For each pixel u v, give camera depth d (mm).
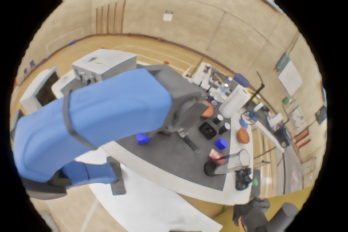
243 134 549
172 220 300
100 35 4426
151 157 370
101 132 68
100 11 2567
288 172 1389
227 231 369
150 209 318
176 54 3122
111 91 67
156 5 2400
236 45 2753
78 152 62
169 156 389
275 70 2265
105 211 571
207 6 1844
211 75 957
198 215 328
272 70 2394
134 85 78
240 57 3072
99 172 184
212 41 3190
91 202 569
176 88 93
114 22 3435
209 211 791
